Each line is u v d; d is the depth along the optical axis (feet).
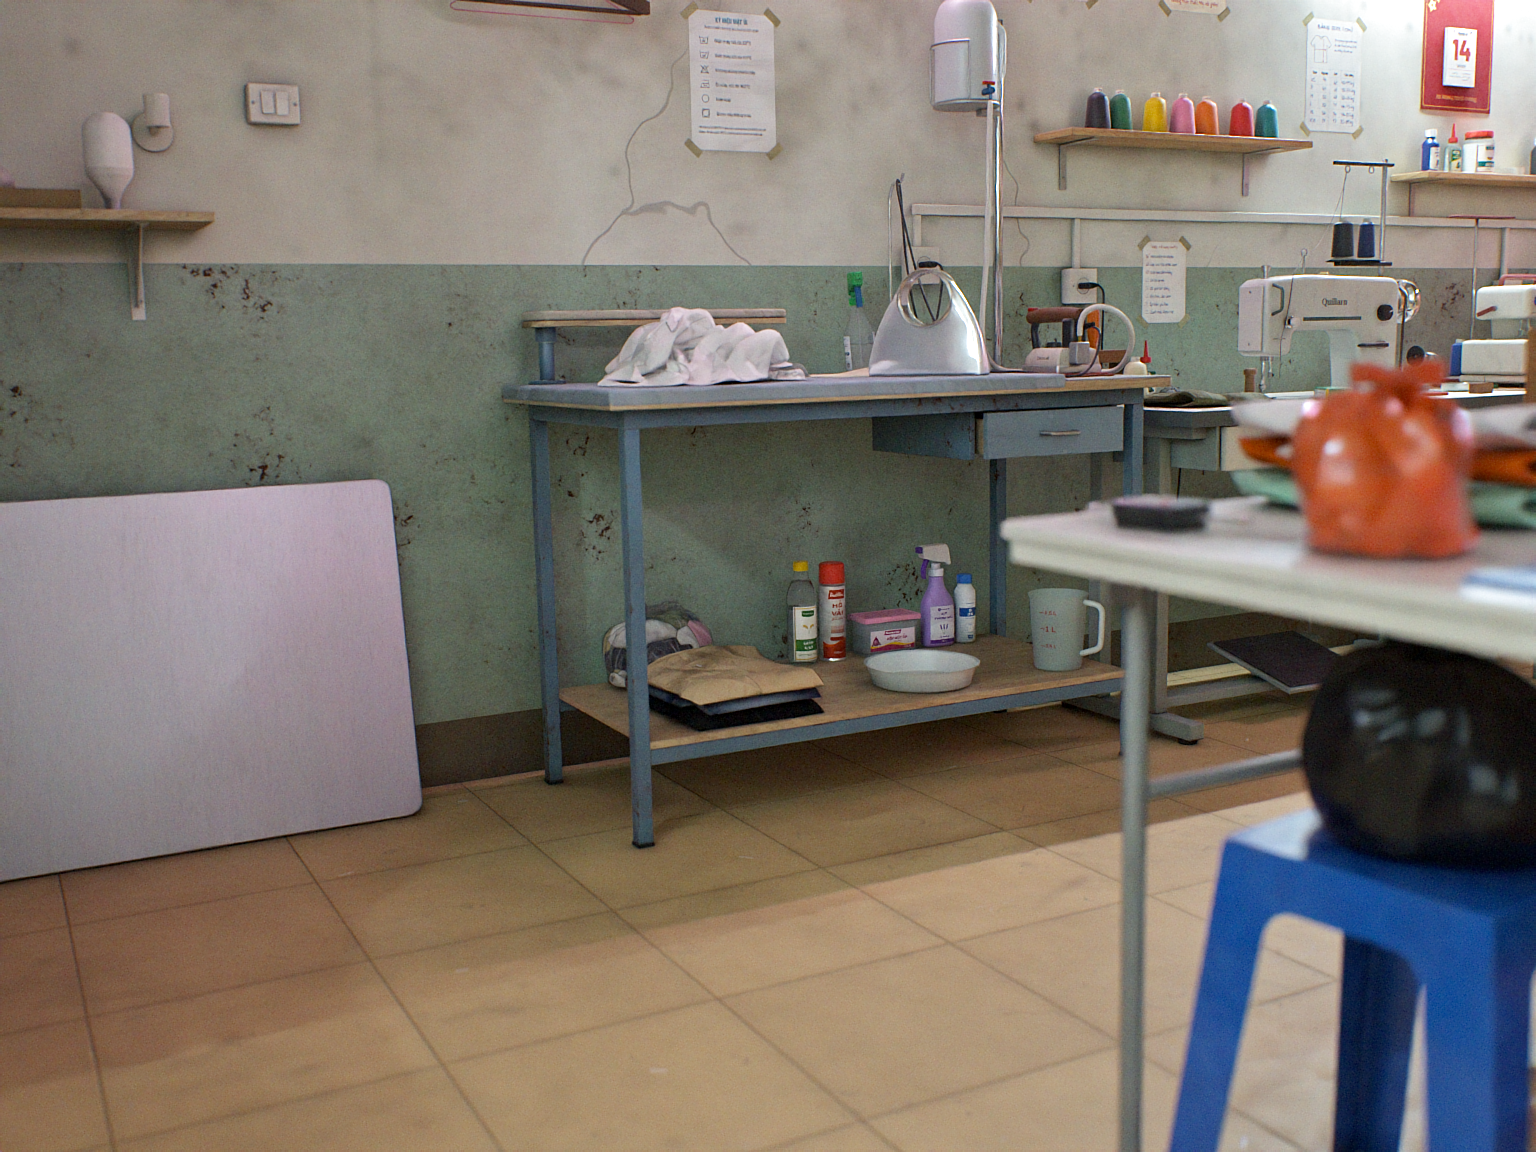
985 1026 6.829
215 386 9.768
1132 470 10.789
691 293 11.223
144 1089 6.416
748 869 8.933
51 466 9.383
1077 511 13.143
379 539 10.073
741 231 11.349
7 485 9.283
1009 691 10.518
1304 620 14.582
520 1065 6.556
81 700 9.210
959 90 11.412
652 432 11.213
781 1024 6.895
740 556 11.677
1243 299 12.236
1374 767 4.425
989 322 12.481
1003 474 12.248
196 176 9.565
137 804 9.320
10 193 8.519
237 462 9.887
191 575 9.531
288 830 9.714
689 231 11.156
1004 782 10.564
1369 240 13.556
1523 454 4.546
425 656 10.624
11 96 9.042
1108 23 12.670
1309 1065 6.400
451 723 10.770
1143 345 13.259
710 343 9.680
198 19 9.461
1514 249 15.323
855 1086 6.307
